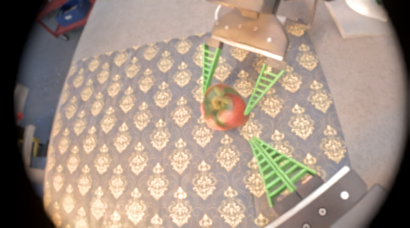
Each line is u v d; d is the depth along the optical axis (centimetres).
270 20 23.0
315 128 38.5
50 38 229.4
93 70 59.5
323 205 14.7
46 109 173.6
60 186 45.2
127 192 41.2
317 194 16.2
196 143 42.6
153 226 37.2
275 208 16.8
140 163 43.4
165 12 63.3
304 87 42.6
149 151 44.1
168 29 59.4
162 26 60.6
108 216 39.7
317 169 35.4
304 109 40.6
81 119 52.4
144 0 69.3
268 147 21.3
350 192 14.3
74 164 47.0
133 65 56.2
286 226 15.1
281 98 42.7
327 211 14.3
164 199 39.1
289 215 16.2
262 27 23.6
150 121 47.3
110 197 41.5
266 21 23.3
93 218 40.1
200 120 44.6
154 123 46.8
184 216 36.9
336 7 48.1
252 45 24.7
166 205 38.5
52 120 165.4
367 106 37.8
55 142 51.4
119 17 68.4
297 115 40.4
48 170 48.1
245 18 24.5
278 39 23.0
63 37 206.3
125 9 69.7
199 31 56.2
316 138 37.7
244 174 38.0
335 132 37.3
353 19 45.4
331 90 41.0
